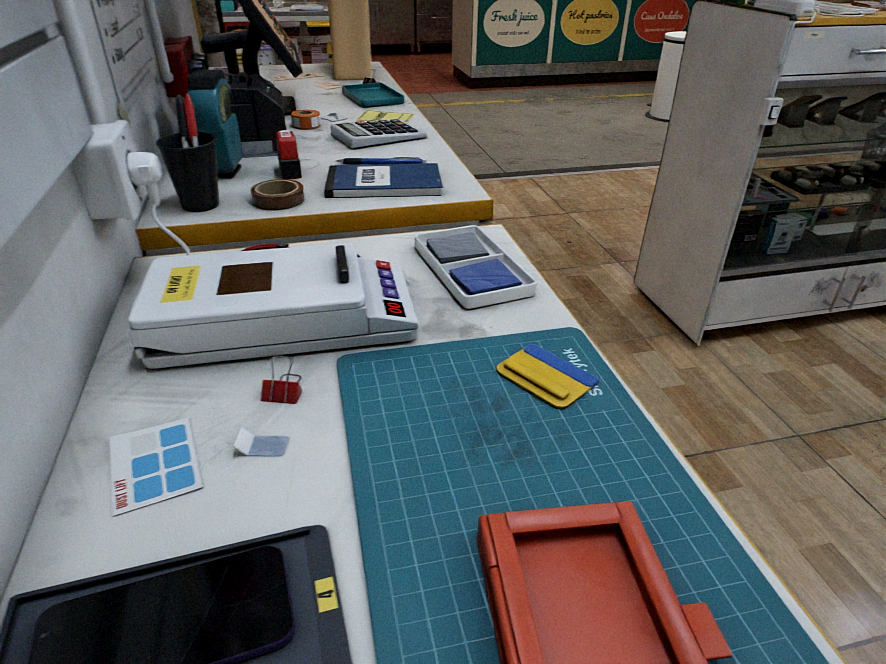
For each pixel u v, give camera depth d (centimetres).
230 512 42.9
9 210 40.5
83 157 58.4
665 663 33.8
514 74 557.1
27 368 44.4
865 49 168.2
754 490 162.5
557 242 288.6
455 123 459.7
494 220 309.3
